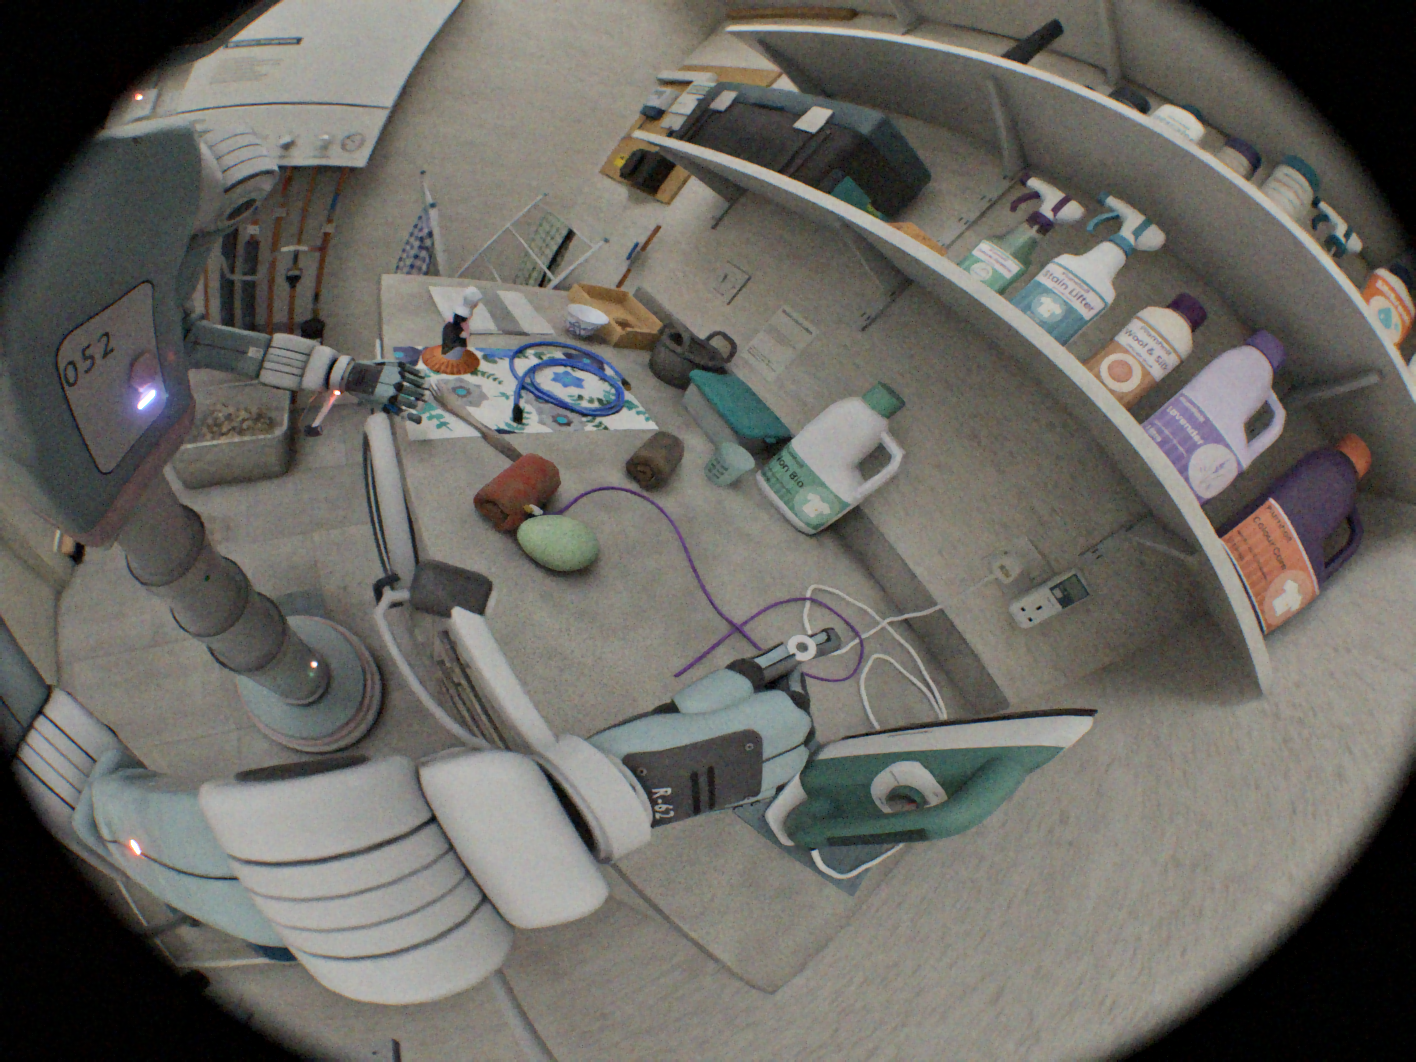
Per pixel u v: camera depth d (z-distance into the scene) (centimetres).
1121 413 24.6
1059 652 50.9
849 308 65.1
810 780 34.2
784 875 27.5
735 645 45.5
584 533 38.2
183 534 20.9
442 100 52.4
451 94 51.9
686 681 39.3
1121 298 36.0
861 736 37.4
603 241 82.5
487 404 49.9
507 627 33.7
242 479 85.3
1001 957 10.6
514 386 55.0
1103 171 23.6
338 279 86.5
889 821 21.8
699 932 20.2
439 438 42.4
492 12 29.1
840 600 60.8
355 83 25.9
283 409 100.4
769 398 80.0
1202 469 24.7
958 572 61.7
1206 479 24.5
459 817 5.8
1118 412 24.8
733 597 50.4
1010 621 56.4
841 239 62.2
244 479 85.9
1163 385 35.4
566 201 108.9
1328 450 12.0
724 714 11.2
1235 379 20.1
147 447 12.8
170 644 46.7
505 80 55.3
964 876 24.2
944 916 19.5
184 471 64.7
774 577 56.7
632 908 41.7
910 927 20.0
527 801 6.6
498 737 34.3
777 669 13.5
